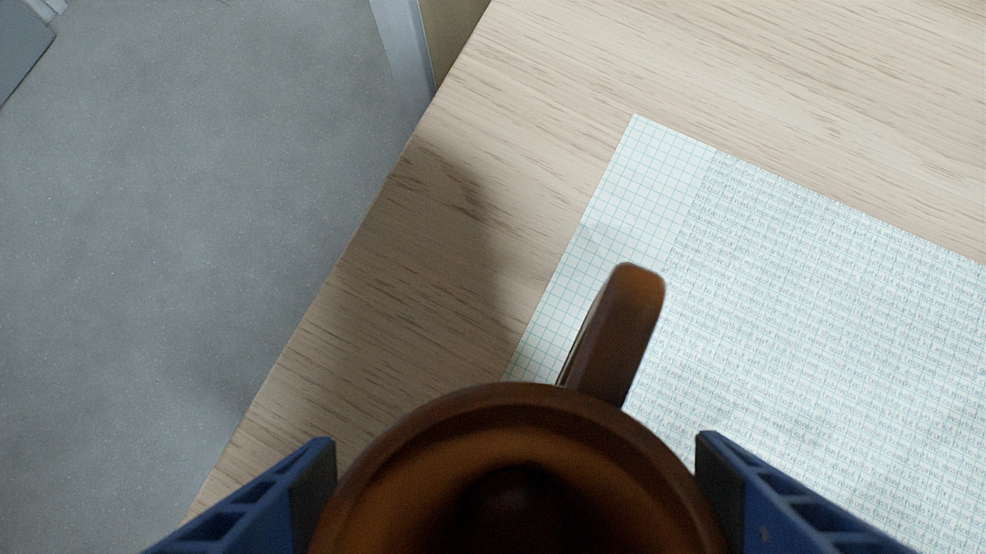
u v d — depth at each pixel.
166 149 1.291
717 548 0.112
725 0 0.314
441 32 0.594
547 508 0.224
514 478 0.226
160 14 1.379
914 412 0.259
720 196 0.285
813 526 0.100
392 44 0.643
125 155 1.289
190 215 1.251
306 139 1.291
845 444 0.256
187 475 1.118
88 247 1.237
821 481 0.252
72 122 1.312
